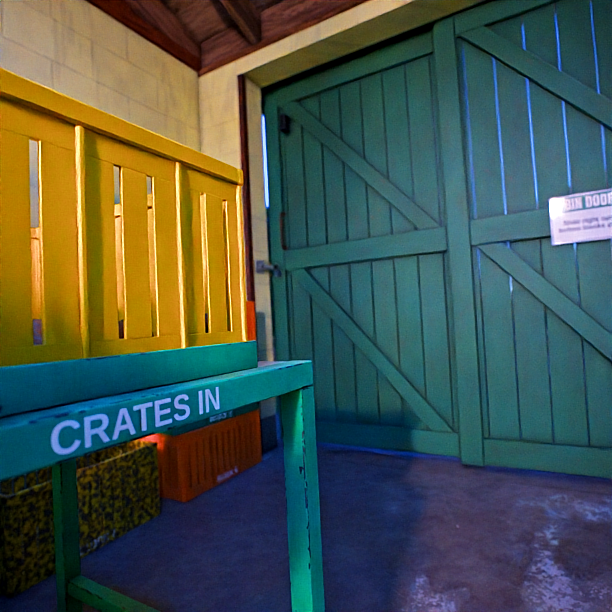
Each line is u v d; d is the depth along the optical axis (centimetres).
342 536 150.6
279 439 281.1
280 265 276.3
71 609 98.9
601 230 182.5
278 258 277.2
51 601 120.9
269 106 281.6
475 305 211.0
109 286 45.5
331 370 259.9
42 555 132.0
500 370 205.3
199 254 57.5
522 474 197.8
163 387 46.2
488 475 199.2
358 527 156.6
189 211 56.4
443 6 207.7
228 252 62.7
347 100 255.3
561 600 110.6
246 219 253.3
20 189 38.2
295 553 65.9
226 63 261.6
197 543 150.5
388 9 209.2
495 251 204.8
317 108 265.8
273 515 170.1
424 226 229.3
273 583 125.1
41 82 187.1
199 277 57.2
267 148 282.2
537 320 197.3
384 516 164.2
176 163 54.5
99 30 213.8
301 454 65.4
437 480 197.0
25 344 37.8
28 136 39.1
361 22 216.7
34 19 185.9
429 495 181.0
